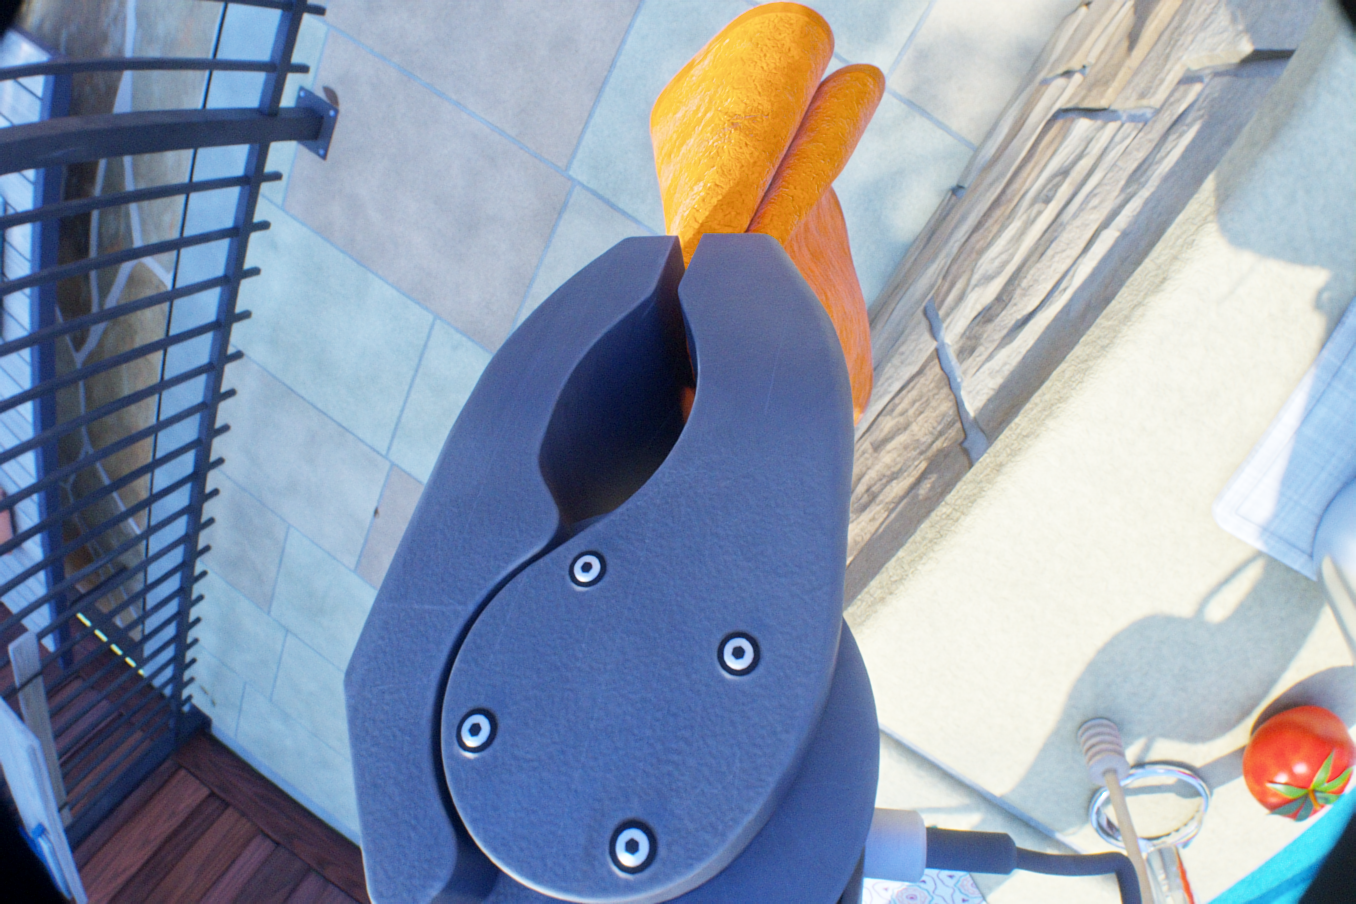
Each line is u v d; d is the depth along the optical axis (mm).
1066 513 287
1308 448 245
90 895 1730
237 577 1934
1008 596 308
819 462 93
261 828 2230
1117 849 346
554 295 132
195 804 2162
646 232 1228
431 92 1236
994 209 713
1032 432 291
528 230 1287
